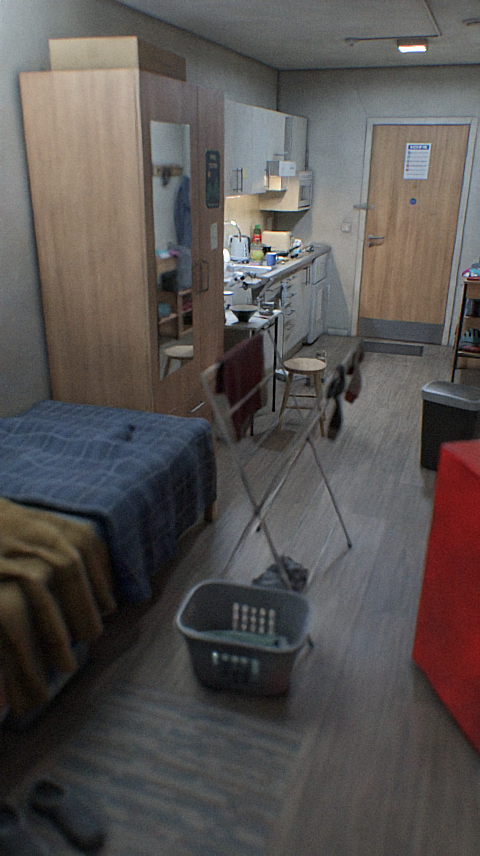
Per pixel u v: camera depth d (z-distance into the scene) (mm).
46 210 3127
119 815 1840
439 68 5800
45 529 2113
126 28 3729
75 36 3307
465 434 3728
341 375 2327
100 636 2535
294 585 2791
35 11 3009
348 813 1859
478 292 5167
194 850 1750
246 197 5900
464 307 5662
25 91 2949
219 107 3580
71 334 3331
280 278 5268
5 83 2894
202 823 1822
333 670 2380
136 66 2861
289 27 4250
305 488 3703
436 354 6329
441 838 1793
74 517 2328
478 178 6004
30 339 3307
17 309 3181
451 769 1998
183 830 1801
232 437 2459
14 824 1794
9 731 2110
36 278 3285
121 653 2449
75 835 1740
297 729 2126
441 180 6113
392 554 3090
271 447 4227
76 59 2914
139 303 3137
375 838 1791
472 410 3659
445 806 1883
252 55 5400
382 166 6241
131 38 2824
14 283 3134
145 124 2865
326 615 2669
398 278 6558
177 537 2808
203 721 2151
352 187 6397
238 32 4438
